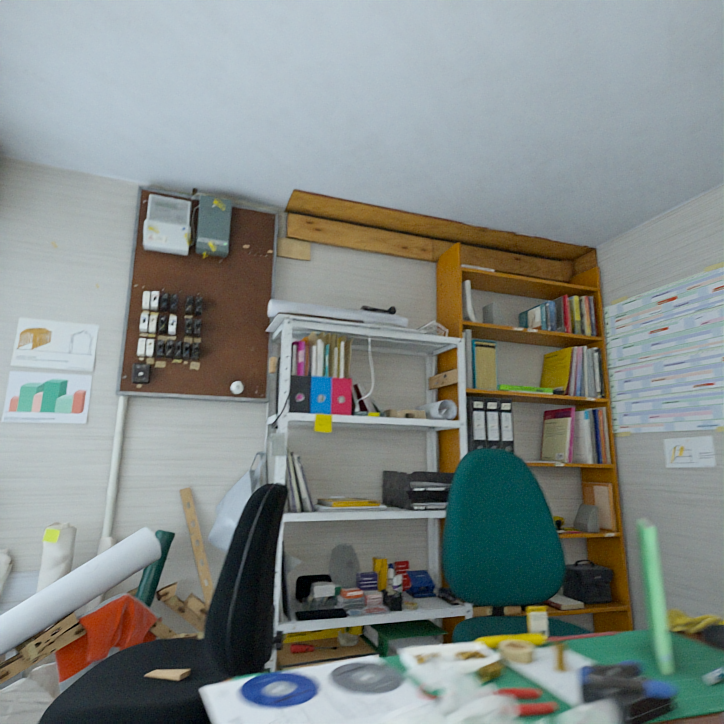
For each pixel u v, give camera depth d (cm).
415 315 280.3
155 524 217.2
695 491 236.7
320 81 175.6
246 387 233.1
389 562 249.1
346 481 249.2
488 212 264.1
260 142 209.4
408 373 272.1
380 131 201.0
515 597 184.3
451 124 196.4
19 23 157.1
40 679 172.0
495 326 266.1
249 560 134.2
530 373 299.7
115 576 181.1
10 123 202.9
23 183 224.8
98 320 224.5
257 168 227.8
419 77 173.2
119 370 216.0
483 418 248.9
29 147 217.8
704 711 74.0
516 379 295.5
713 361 233.3
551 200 251.7
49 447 209.4
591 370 284.5
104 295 227.2
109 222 233.8
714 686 82.4
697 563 233.7
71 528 194.6
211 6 148.6
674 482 246.6
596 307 295.5
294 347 217.4
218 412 234.5
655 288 264.6
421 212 264.9
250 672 132.1
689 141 206.6
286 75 173.3
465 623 176.4
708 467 232.0
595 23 152.6
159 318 225.7
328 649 211.6
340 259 270.8
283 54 164.7
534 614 167.4
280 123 197.5
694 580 234.5
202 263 236.8
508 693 74.7
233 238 244.2
